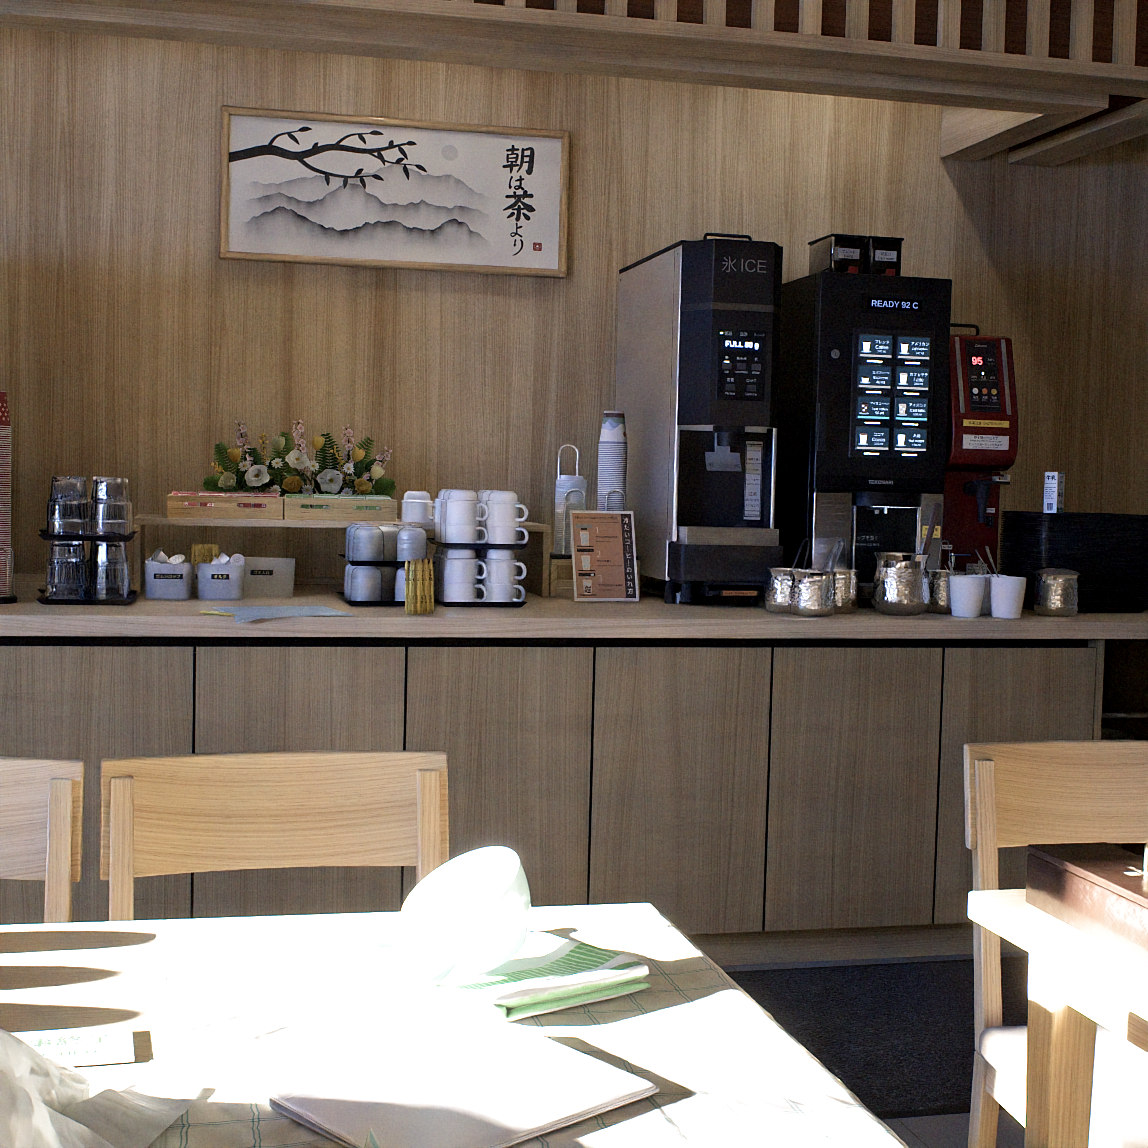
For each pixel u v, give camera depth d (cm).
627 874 372.9
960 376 420.6
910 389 413.7
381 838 202.0
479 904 139.4
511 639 367.9
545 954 140.8
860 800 384.9
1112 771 226.2
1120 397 506.1
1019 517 425.9
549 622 362.1
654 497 423.0
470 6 351.6
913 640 390.4
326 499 416.3
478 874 139.3
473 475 461.2
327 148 445.1
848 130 480.6
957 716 389.4
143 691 345.9
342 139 445.9
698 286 398.5
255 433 446.8
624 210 466.6
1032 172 494.8
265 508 412.9
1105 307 503.1
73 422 435.7
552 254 461.1
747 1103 111.0
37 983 133.1
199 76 437.7
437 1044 121.1
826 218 480.7
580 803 369.3
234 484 428.4
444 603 384.6
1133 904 147.8
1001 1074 211.0
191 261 440.2
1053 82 393.7
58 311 433.1
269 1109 107.7
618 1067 117.2
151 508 441.7
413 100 451.1
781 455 433.8
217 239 441.4
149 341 438.9
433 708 360.3
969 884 392.8
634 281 445.1
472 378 459.5
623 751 370.9
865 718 384.0
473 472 461.2
